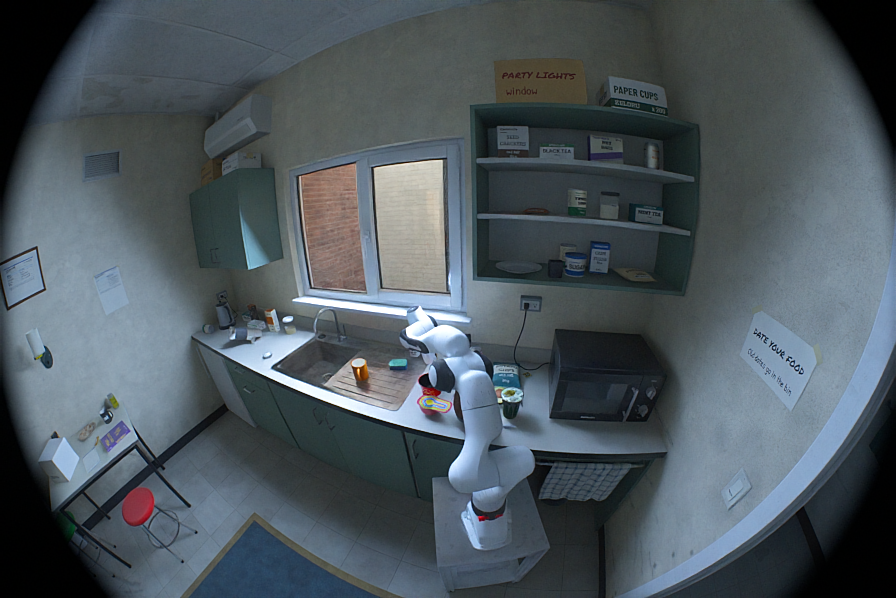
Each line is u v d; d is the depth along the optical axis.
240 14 0.537
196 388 1.628
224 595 0.442
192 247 1.606
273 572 0.730
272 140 1.439
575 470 0.863
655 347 1.044
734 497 0.298
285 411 1.415
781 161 0.265
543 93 0.755
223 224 1.397
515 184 1.151
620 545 0.755
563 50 0.859
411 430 1.006
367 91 1.175
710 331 0.629
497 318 1.414
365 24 0.960
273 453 1.615
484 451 0.633
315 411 1.271
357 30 1.006
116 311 0.916
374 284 1.605
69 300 0.499
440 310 1.555
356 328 1.703
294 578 0.741
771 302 0.356
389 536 1.140
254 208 1.413
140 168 0.959
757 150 0.343
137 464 0.834
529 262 1.176
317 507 1.258
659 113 0.663
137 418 0.974
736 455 0.364
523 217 0.926
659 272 1.018
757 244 0.409
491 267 1.168
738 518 0.248
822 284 0.188
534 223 1.187
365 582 0.827
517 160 0.862
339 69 1.157
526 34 0.872
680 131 0.681
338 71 1.163
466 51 0.980
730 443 0.406
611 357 0.958
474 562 0.580
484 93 1.045
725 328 0.549
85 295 0.640
